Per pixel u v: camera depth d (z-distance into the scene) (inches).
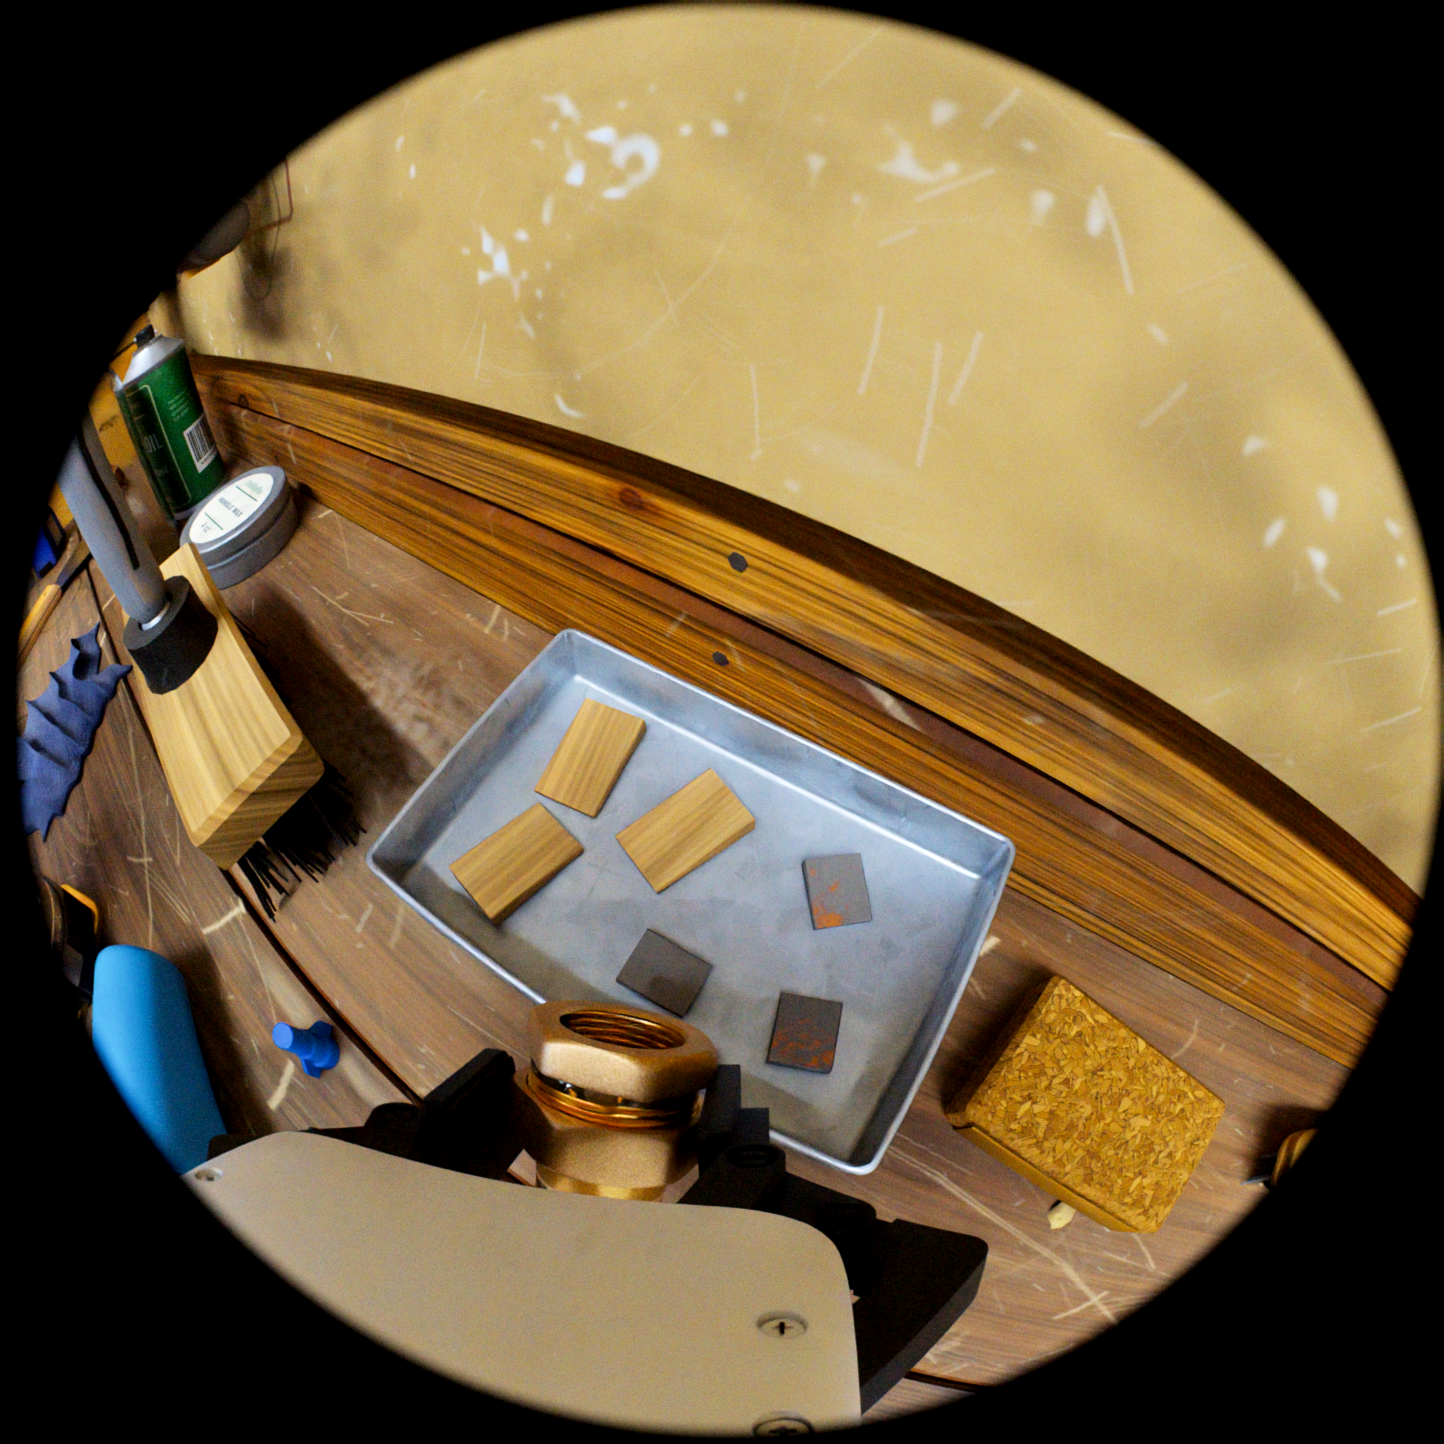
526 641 12.17
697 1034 5.88
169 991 6.37
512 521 10.88
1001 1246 6.17
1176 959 8.52
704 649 10.20
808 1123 7.41
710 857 9.57
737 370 5.53
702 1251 2.39
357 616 12.49
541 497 9.76
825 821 10.11
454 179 4.98
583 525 9.68
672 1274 2.15
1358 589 3.13
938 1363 4.96
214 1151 2.79
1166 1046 7.81
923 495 5.45
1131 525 4.38
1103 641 5.30
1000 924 9.25
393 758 10.52
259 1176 2.15
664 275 5.07
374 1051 7.63
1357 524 2.84
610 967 8.62
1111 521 4.48
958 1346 5.13
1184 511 3.97
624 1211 2.81
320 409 11.85
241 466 16.92
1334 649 3.60
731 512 7.87
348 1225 1.99
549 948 8.72
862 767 9.35
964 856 9.48
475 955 7.49
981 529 5.34
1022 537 5.14
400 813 8.55
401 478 11.93
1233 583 4.04
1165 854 7.50
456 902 9.00
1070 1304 5.28
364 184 5.41
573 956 8.68
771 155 3.65
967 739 8.50
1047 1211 6.42
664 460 6.88
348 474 13.22
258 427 14.91
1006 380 4.21
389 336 7.68
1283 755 4.58
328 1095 7.00
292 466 15.14
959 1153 7.16
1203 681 4.81
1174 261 2.65
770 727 9.72
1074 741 7.17
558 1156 4.52
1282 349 2.51
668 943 8.66
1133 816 7.30
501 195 4.98
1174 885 7.56
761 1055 7.98
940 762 8.89
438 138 4.51
